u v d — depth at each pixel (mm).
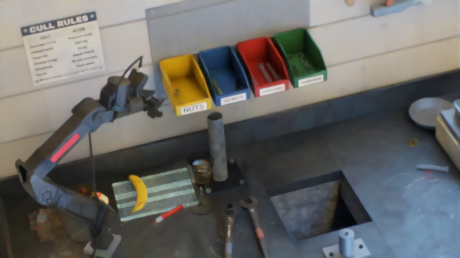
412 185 3069
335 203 3238
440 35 3251
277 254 2895
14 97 2961
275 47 3065
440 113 3152
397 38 3211
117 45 2946
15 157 3096
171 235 2994
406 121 3309
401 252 2858
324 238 2928
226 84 3013
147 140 3193
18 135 3048
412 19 3180
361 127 3306
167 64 3015
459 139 3049
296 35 3077
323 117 3314
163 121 3164
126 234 3015
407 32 3206
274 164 3201
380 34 3182
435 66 3326
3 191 3146
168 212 3047
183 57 3015
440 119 3151
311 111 3284
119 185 3182
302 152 3235
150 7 2897
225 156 3103
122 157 3190
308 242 2921
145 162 3228
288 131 3310
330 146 3245
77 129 2661
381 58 3244
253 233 2970
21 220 3104
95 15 2861
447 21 3223
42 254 2981
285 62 2994
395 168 3135
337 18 3099
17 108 2987
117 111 2708
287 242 2929
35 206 3149
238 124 3235
